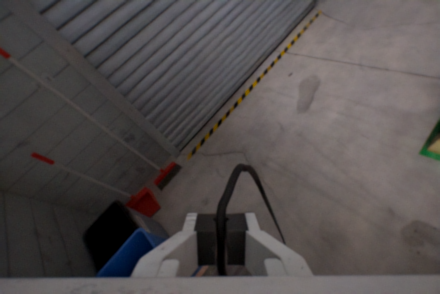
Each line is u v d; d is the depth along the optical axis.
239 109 1.851
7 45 0.843
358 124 1.374
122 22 1.056
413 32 1.622
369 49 1.688
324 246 1.079
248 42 1.804
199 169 1.647
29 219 1.032
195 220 0.089
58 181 1.244
